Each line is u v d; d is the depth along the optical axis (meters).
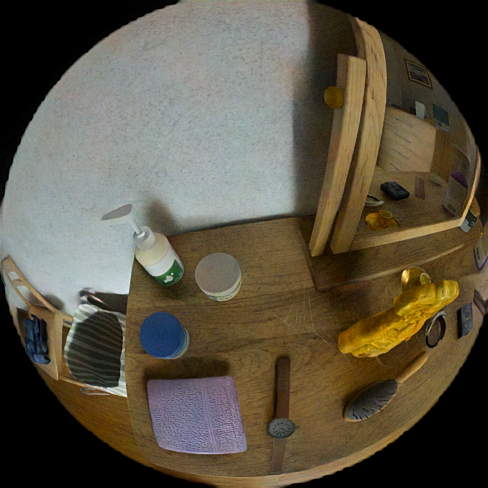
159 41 0.156
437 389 0.172
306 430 0.212
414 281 0.310
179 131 0.279
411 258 0.338
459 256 0.335
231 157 0.331
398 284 0.331
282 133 0.304
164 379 0.274
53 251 0.441
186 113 0.258
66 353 0.502
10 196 0.228
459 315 0.247
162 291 0.367
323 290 0.340
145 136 0.273
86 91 0.176
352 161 0.213
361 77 0.128
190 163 0.328
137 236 0.286
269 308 0.336
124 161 0.298
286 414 0.229
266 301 0.344
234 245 0.413
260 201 0.418
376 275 0.333
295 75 0.226
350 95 0.145
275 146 0.322
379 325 0.195
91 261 0.505
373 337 0.202
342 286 0.345
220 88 0.235
